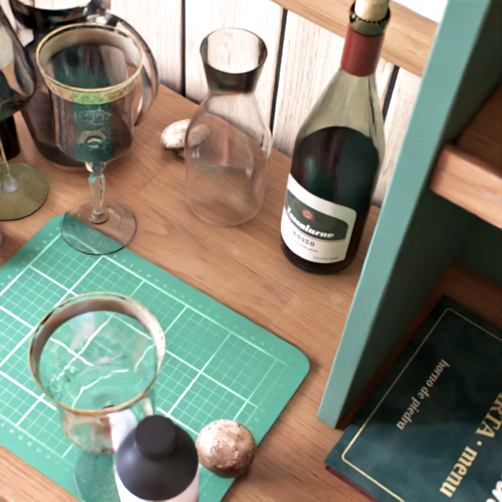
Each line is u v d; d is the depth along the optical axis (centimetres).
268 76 88.1
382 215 49.8
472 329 79.1
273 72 87.2
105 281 80.5
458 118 43.9
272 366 76.5
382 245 51.8
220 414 73.5
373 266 53.8
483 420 73.9
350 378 65.7
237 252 83.8
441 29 38.3
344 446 71.6
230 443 68.4
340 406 69.9
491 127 47.2
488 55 41.7
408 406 74.1
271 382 75.6
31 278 80.1
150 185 87.9
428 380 75.7
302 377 76.1
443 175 45.3
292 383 75.7
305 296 81.4
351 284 82.5
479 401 74.9
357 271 83.4
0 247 82.3
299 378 76.0
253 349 77.4
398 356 78.3
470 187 44.7
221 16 86.1
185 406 73.7
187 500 54.5
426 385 75.4
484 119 47.5
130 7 94.0
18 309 78.1
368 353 64.8
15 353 75.5
